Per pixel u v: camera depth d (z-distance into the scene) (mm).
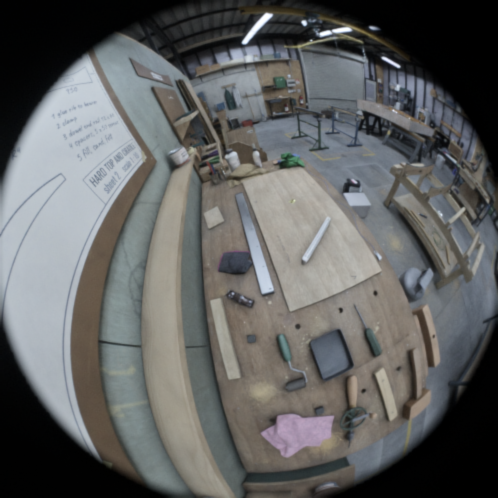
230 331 491
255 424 289
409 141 1969
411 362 220
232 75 2717
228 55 2027
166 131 618
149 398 165
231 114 4010
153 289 294
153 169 465
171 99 687
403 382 201
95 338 132
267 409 317
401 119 1285
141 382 179
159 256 340
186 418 141
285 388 348
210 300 570
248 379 390
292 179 803
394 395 190
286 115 4263
